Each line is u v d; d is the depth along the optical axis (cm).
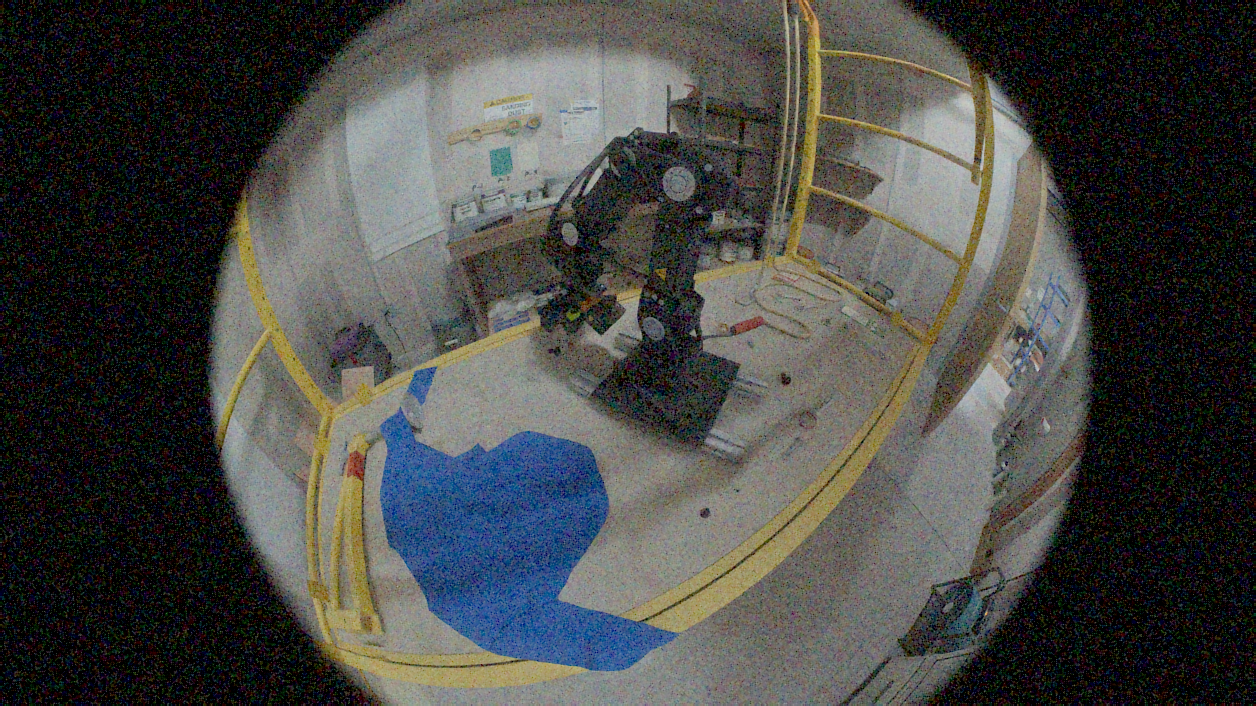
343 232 89.0
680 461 40.8
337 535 17.9
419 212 123.6
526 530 31.3
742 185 203.1
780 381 53.0
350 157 60.5
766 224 241.8
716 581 26.8
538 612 22.6
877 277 183.6
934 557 58.2
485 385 51.9
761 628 61.5
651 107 156.3
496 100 102.9
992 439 93.7
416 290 153.7
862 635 45.3
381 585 17.3
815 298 80.2
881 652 33.0
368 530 23.7
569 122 139.9
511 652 17.0
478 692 28.4
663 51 120.1
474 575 24.6
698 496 36.4
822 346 61.6
